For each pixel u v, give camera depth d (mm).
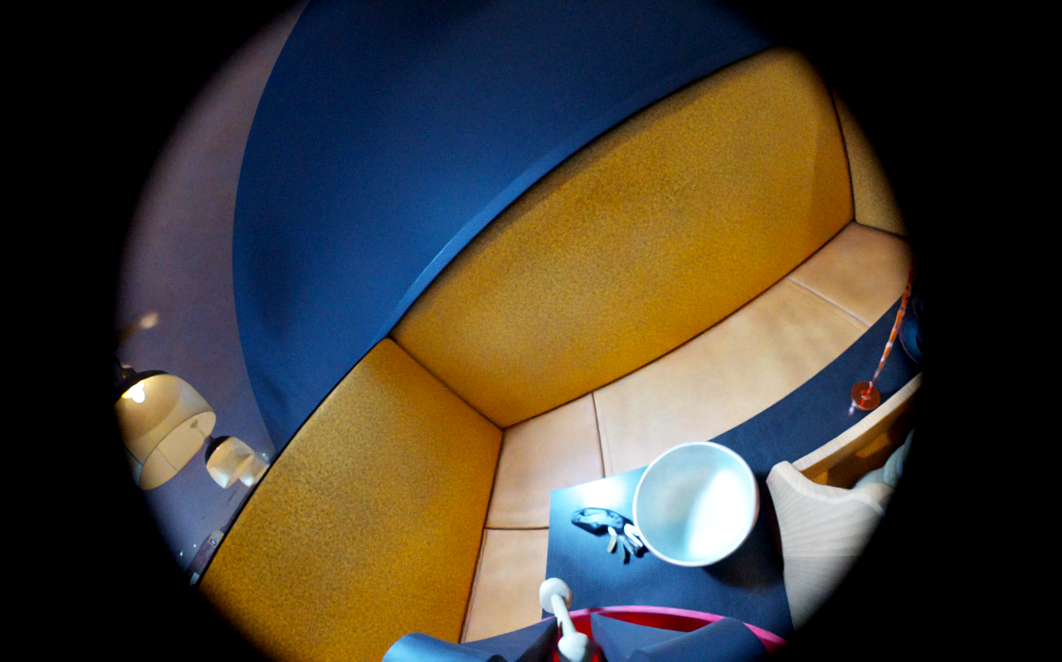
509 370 823
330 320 970
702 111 283
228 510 2578
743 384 428
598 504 271
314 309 946
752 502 97
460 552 533
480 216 509
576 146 388
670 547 145
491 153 525
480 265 621
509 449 938
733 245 450
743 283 503
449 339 779
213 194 422
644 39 243
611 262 559
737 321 550
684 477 200
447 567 469
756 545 96
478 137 499
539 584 403
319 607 177
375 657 157
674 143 355
